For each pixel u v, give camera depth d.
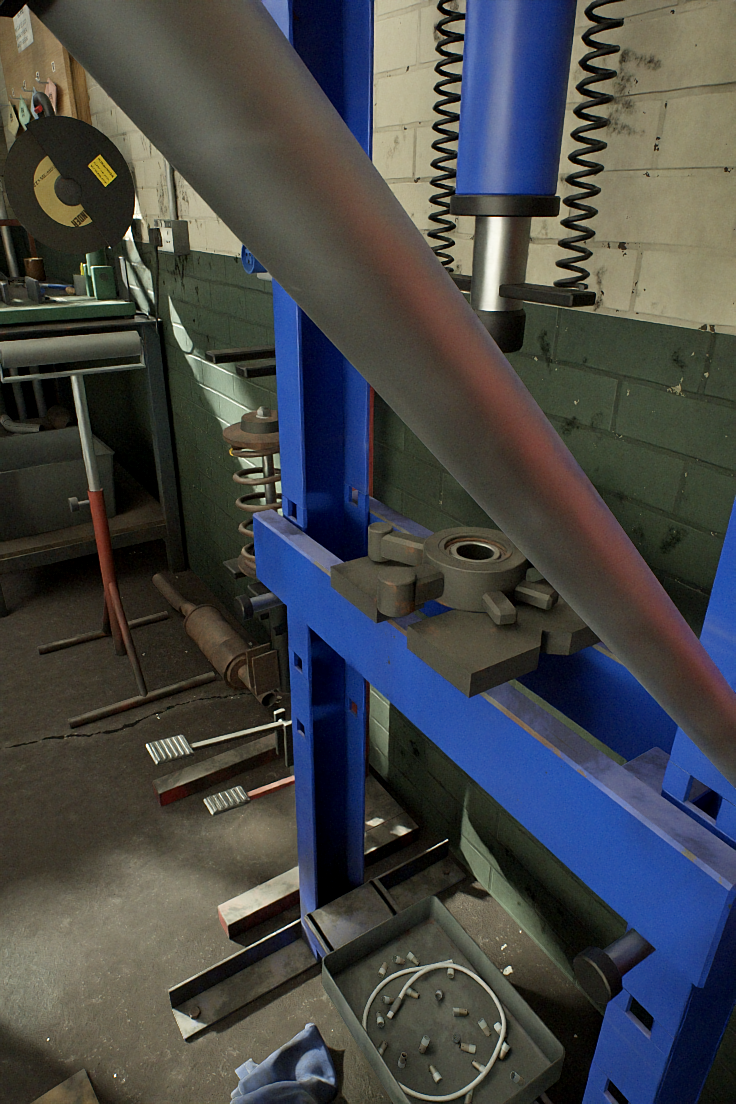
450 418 0.126
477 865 1.458
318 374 0.916
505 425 0.131
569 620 0.678
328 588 0.823
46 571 2.673
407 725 1.569
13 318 2.114
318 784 1.207
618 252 0.861
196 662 2.157
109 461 2.485
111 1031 1.198
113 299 2.342
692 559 0.873
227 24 0.083
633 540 0.941
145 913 1.397
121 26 0.080
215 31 0.082
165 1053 1.168
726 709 0.234
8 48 2.943
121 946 1.335
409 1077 0.999
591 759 0.545
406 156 1.141
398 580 0.662
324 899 1.335
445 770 1.478
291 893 1.396
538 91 0.515
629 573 0.172
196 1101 1.106
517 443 0.135
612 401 0.918
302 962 1.304
